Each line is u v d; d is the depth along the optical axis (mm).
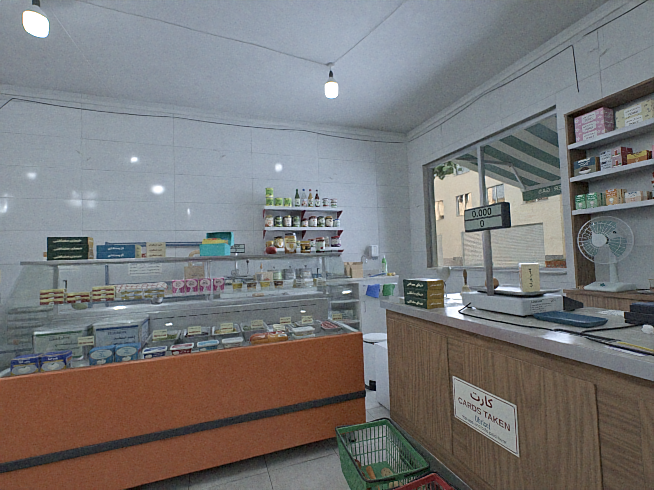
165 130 3732
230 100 3718
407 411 1667
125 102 3601
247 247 3994
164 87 3395
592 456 854
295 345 1821
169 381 1587
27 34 2556
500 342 1128
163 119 3731
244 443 1696
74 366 1598
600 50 2474
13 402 1373
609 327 1050
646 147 2215
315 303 2427
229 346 1767
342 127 4547
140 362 1548
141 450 1530
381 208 4705
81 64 2959
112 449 1480
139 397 1538
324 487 1606
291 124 4254
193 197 3802
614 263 2278
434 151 4316
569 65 2688
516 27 2671
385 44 2828
